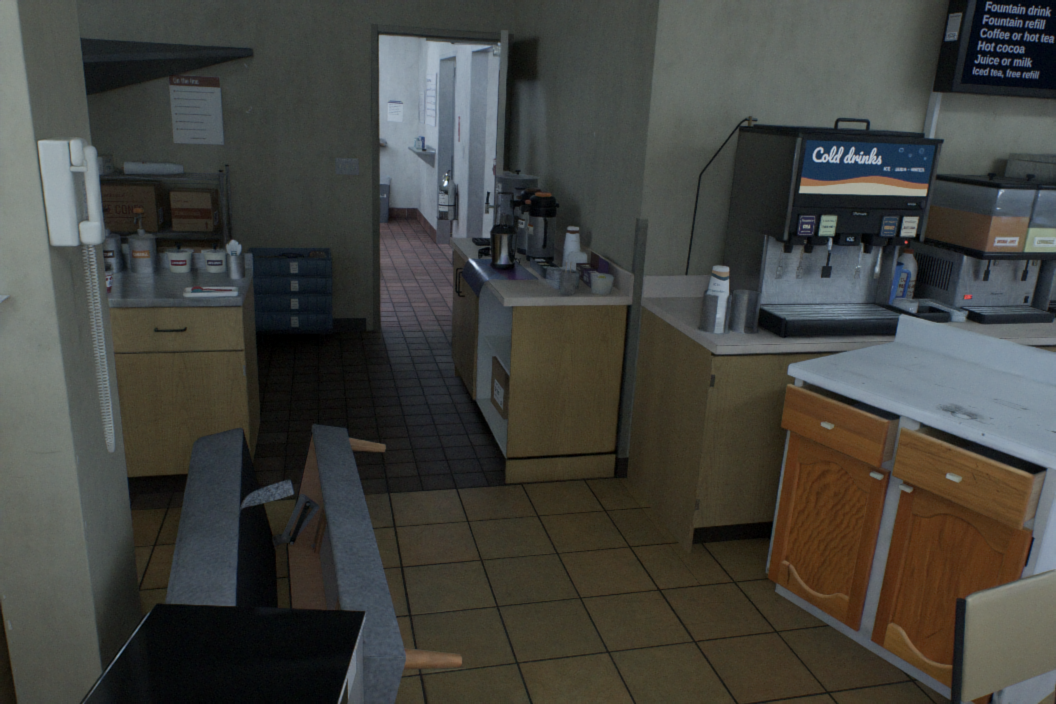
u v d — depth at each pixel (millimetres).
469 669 2575
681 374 3317
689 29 3392
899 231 3165
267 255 5807
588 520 3529
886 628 2583
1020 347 2735
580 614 2877
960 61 3522
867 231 3136
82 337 1957
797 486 2813
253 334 3856
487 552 3241
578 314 3662
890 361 2846
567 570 3146
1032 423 2320
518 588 3012
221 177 5211
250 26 5386
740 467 3221
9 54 1611
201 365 3388
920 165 3098
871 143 3021
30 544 1910
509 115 5947
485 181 8213
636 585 3068
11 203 1689
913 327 3036
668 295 3711
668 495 3475
